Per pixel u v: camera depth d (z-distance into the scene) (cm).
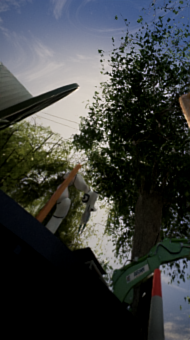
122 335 147.3
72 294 139.6
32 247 113.2
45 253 117.9
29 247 112.2
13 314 103.1
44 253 117.4
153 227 709.1
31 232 115.5
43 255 116.6
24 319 106.1
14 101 216.5
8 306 102.4
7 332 99.8
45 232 122.3
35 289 108.7
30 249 112.8
